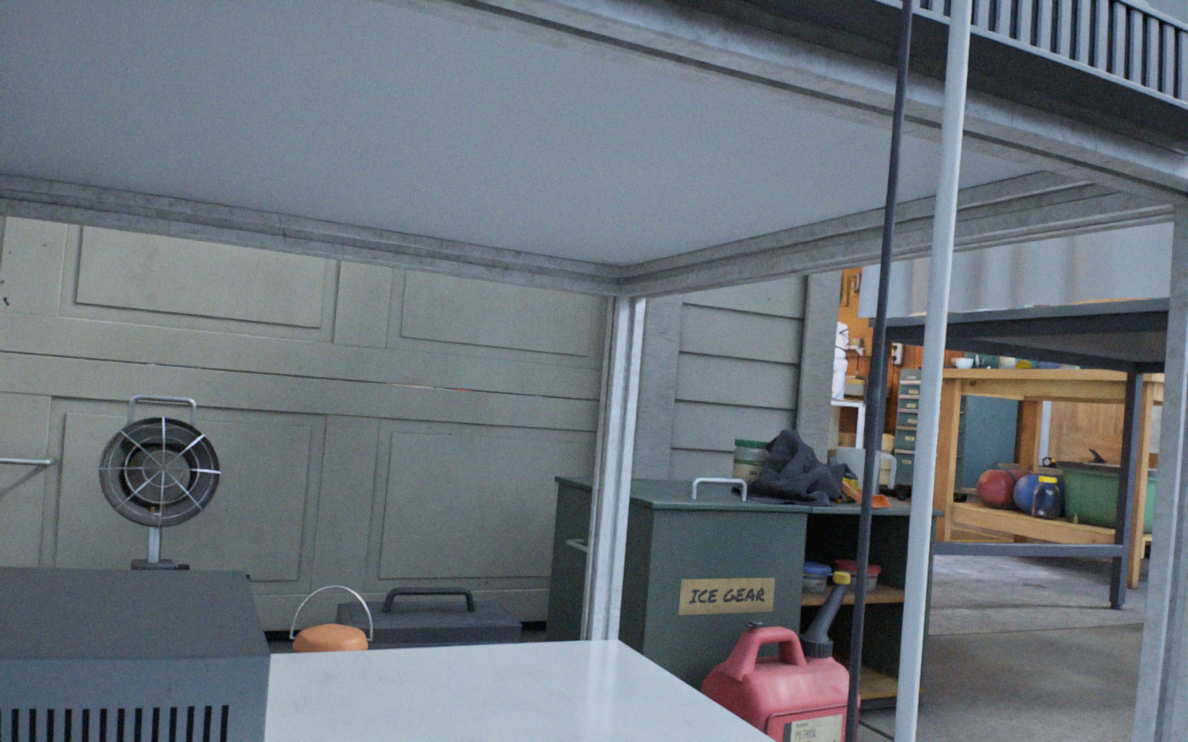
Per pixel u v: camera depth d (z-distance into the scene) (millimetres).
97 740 547
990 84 460
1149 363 3109
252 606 706
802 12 381
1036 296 2174
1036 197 676
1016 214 680
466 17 372
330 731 878
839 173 713
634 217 939
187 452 1503
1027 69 421
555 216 968
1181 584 554
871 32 395
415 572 2077
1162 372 3062
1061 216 645
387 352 2038
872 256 829
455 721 931
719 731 966
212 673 575
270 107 663
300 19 494
